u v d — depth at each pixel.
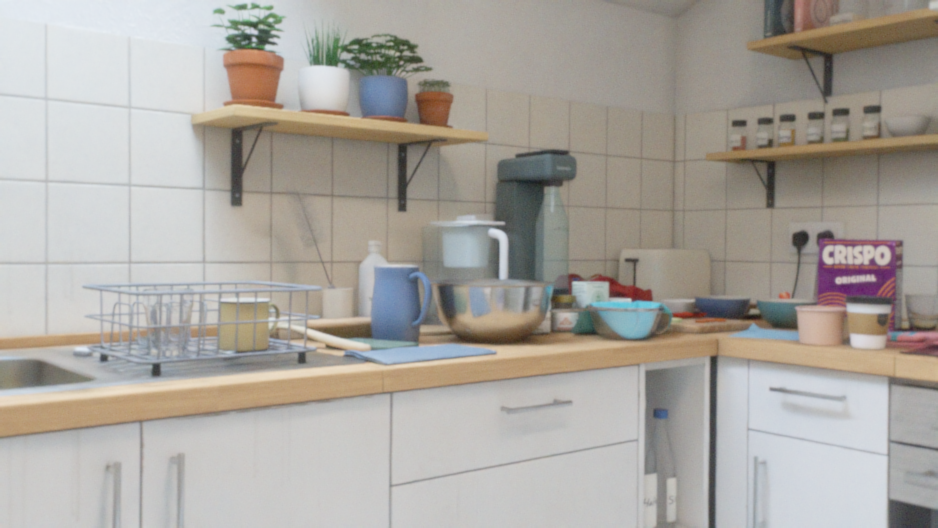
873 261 2.042
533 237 2.322
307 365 1.469
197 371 1.434
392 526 1.513
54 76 1.739
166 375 1.403
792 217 2.563
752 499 1.976
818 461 1.860
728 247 2.722
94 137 1.785
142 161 1.843
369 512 1.485
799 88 2.553
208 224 1.930
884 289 2.030
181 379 1.334
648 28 2.790
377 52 2.134
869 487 1.780
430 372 1.530
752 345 1.950
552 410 1.735
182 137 1.893
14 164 1.700
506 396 1.663
